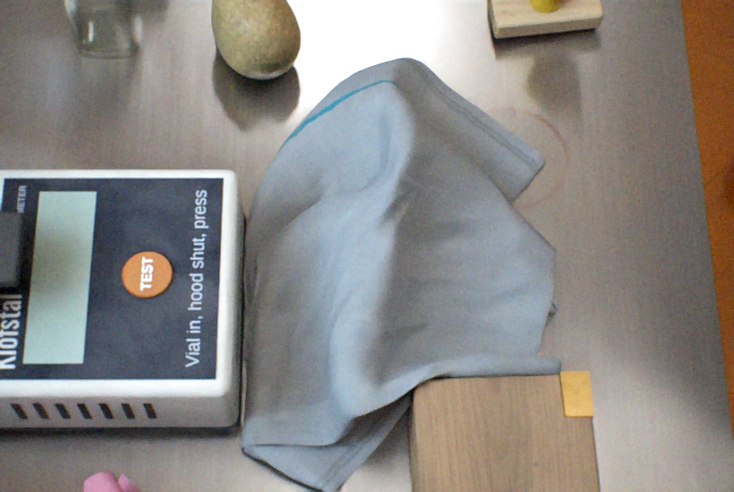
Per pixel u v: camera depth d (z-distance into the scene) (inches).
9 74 27.41
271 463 23.97
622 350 25.18
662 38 27.90
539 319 25.03
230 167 26.62
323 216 24.85
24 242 23.51
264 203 25.64
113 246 23.49
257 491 24.06
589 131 27.02
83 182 23.98
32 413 23.33
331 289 24.35
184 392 22.55
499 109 27.20
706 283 25.74
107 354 22.71
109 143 26.80
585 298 25.59
